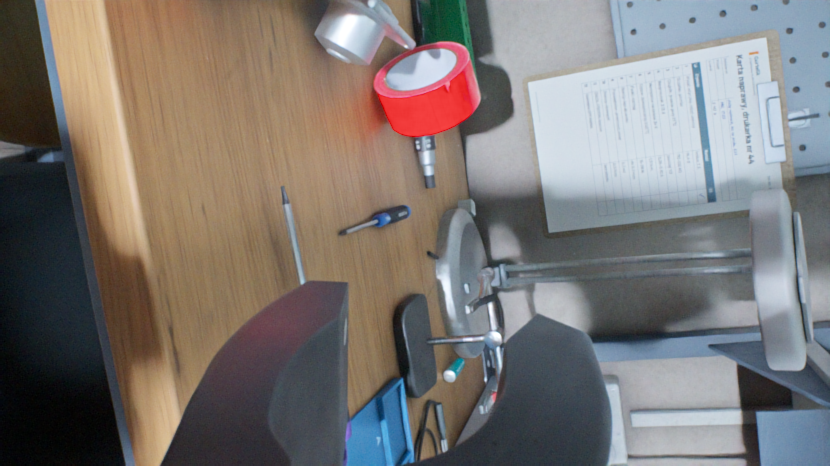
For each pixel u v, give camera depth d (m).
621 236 0.876
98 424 0.827
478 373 0.854
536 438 0.118
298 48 0.463
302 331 0.147
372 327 0.531
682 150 0.778
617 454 0.875
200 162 0.338
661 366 0.881
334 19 0.466
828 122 0.765
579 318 0.909
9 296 0.842
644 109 0.786
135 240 0.292
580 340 0.160
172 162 0.316
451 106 0.571
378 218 0.553
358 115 0.558
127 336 0.301
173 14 0.330
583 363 0.148
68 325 0.821
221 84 0.364
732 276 0.837
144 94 0.302
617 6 0.823
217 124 0.356
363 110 0.571
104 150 0.291
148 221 0.295
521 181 0.911
